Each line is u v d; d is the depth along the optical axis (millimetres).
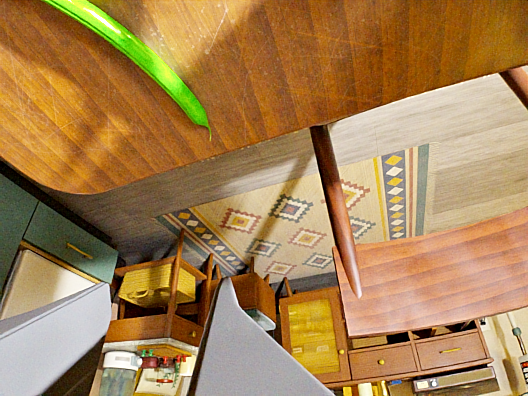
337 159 1274
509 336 1813
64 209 1436
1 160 1174
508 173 1391
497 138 1205
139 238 1710
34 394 62
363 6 123
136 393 1757
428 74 149
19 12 113
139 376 1799
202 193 1414
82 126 165
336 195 477
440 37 133
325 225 1677
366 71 148
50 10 115
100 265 1487
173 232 1666
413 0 120
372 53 140
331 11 124
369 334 372
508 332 1828
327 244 1853
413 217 1654
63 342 75
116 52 133
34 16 116
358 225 1693
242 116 166
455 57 141
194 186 1371
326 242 1832
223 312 69
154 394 1880
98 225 1589
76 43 128
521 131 1175
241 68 144
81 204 1439
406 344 1680
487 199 1559
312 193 1443
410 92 158
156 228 1635
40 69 136
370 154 1258
